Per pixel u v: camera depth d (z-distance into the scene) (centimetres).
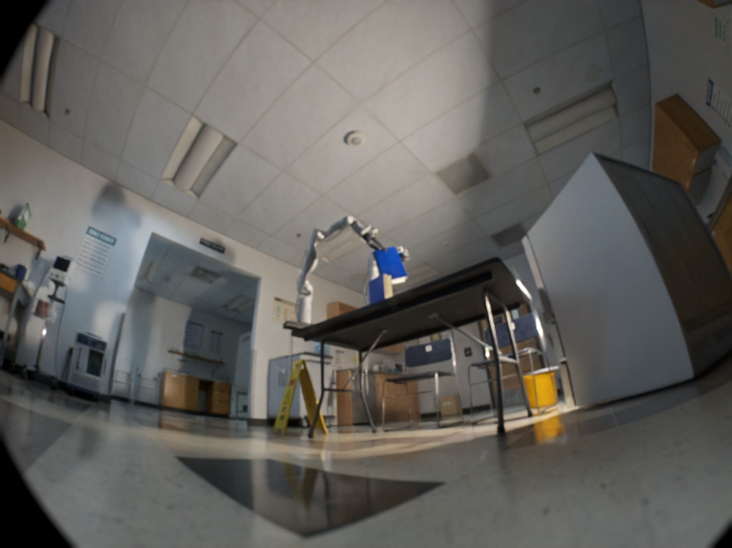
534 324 218.6
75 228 213.2
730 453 11.2
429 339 584.5
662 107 180.9
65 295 170.5
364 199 369.2
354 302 593.4
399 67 220.9
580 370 112.2
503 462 48.8
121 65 155.7
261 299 419.3
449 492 35.2
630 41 174.3
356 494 38.1
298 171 316.1
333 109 252.7
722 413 21.2
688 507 8.9
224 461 57.6
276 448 98.1
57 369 154.1
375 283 184.6
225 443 96.0
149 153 250.6
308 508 30.2
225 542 16.2
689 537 5.9
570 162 326.5
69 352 171.2
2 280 100.7
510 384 448.7
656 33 145.6
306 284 209.7
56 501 8.3
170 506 20.7
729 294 79.5
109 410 126.9
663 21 124.9
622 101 238.2
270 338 405.8
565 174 346.1
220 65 191.9
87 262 219.7
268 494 35.0
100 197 249.1
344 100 245.5
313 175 324.3
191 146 268.0
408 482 44.5
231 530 19.2
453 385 514.5
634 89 221.5
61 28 90.3
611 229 98.5
